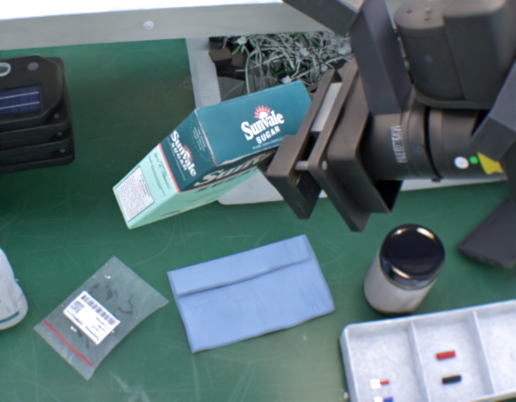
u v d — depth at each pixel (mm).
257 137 425
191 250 795
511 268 754
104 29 551
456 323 710
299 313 733
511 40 289
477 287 742
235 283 764
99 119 931
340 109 394
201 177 432
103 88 968
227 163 414
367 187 385
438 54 319
